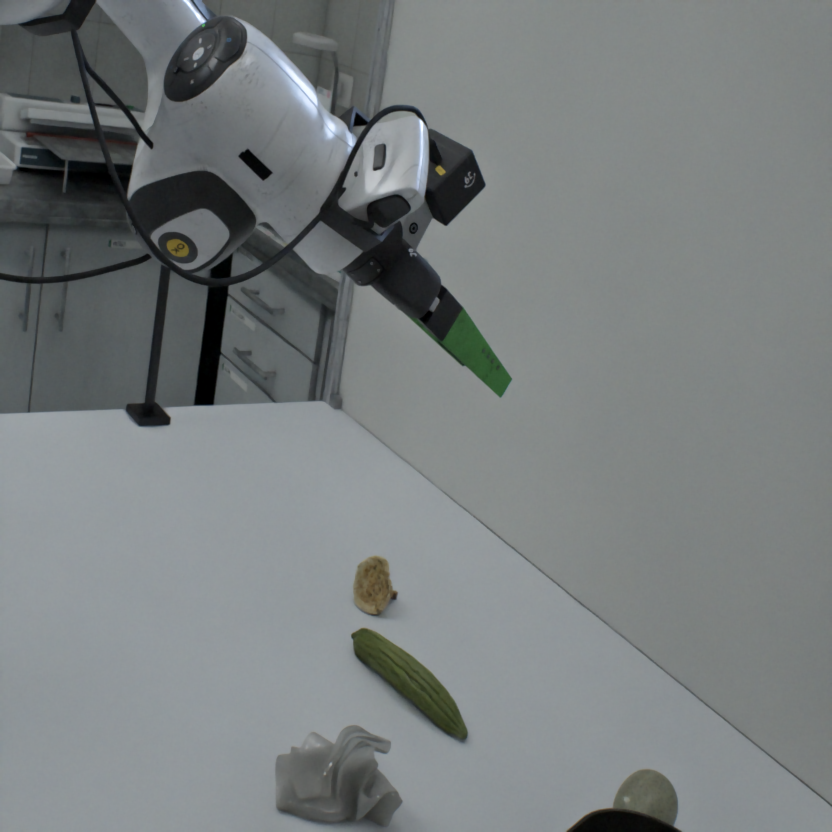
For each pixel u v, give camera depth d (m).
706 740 1.423
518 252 1.831
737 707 1.461
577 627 1.625
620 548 1.634
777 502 1.424
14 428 1.856
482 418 1.889
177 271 0.770
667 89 1.591
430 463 1.997
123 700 1.273
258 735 1.265
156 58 0.961
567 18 1.756
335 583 1.606
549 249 1.773
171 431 1.971
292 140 0.850
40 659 1.311
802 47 1.415
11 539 1.540
